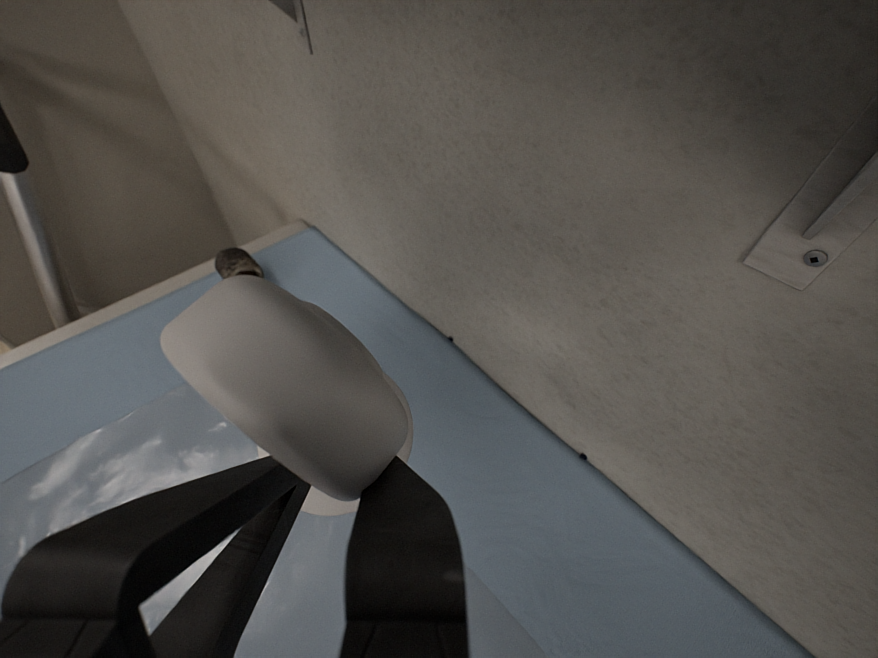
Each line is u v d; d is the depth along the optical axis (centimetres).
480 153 25.3
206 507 8.3
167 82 76.0
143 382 39.9
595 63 17.4
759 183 15.3
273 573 29.5
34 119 73.7
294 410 7.4
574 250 23.7
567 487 33.3
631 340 24.1
